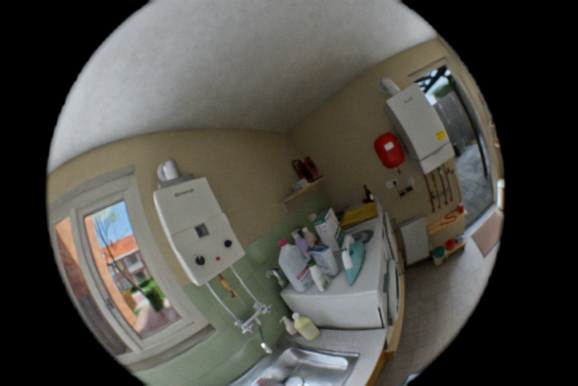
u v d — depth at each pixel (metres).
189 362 0.232
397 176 1.163
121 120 0.357
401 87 0.795
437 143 0.595
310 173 1.470
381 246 0.594
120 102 0.274
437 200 0.874
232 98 0.792
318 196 1.623
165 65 0.308
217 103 0.763
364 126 1.235
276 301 0.729
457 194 0.649
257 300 0.662
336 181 1.618
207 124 0.900
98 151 0.313
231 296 0.588
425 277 0.810
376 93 1.012
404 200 1.163
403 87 0.779
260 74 0.692
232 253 0.548
